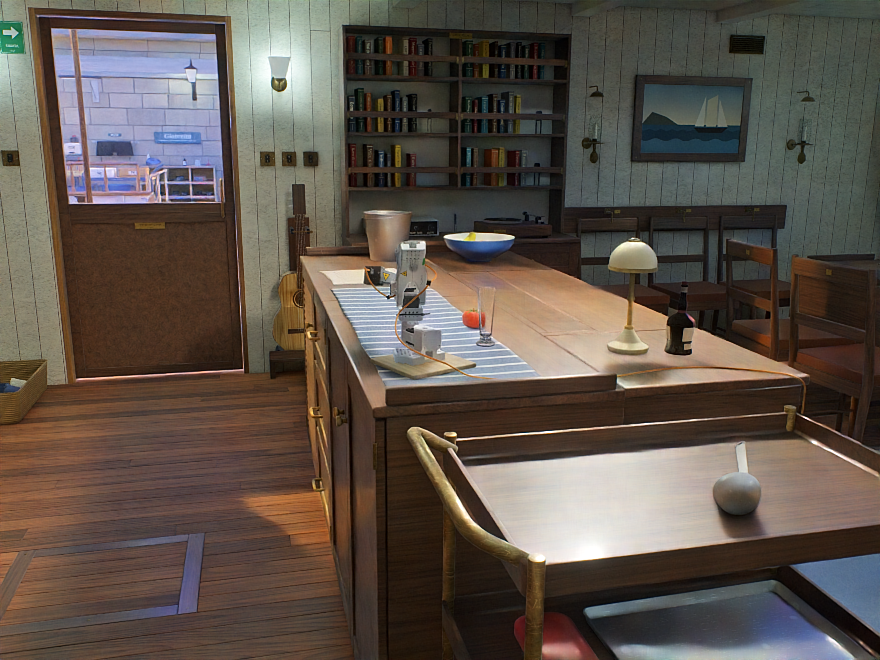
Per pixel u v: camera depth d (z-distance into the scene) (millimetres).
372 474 1498
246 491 3134
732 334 4010
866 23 5159
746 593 1489
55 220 4291
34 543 2717
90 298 4481
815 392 4445
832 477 1288
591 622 1367
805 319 3351
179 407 4116
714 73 4991
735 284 5090
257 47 4332
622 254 1749
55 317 4403
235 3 4257
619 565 971
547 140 4820
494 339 1907
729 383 1600
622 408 1546
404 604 1531
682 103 4965
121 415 3989
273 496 3091
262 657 2125
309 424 3380
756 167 5209
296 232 4465
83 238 4401
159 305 4578
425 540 1510
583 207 4964
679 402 1583
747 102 5061
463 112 4468
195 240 4543
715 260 5294
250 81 4363
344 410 1933
